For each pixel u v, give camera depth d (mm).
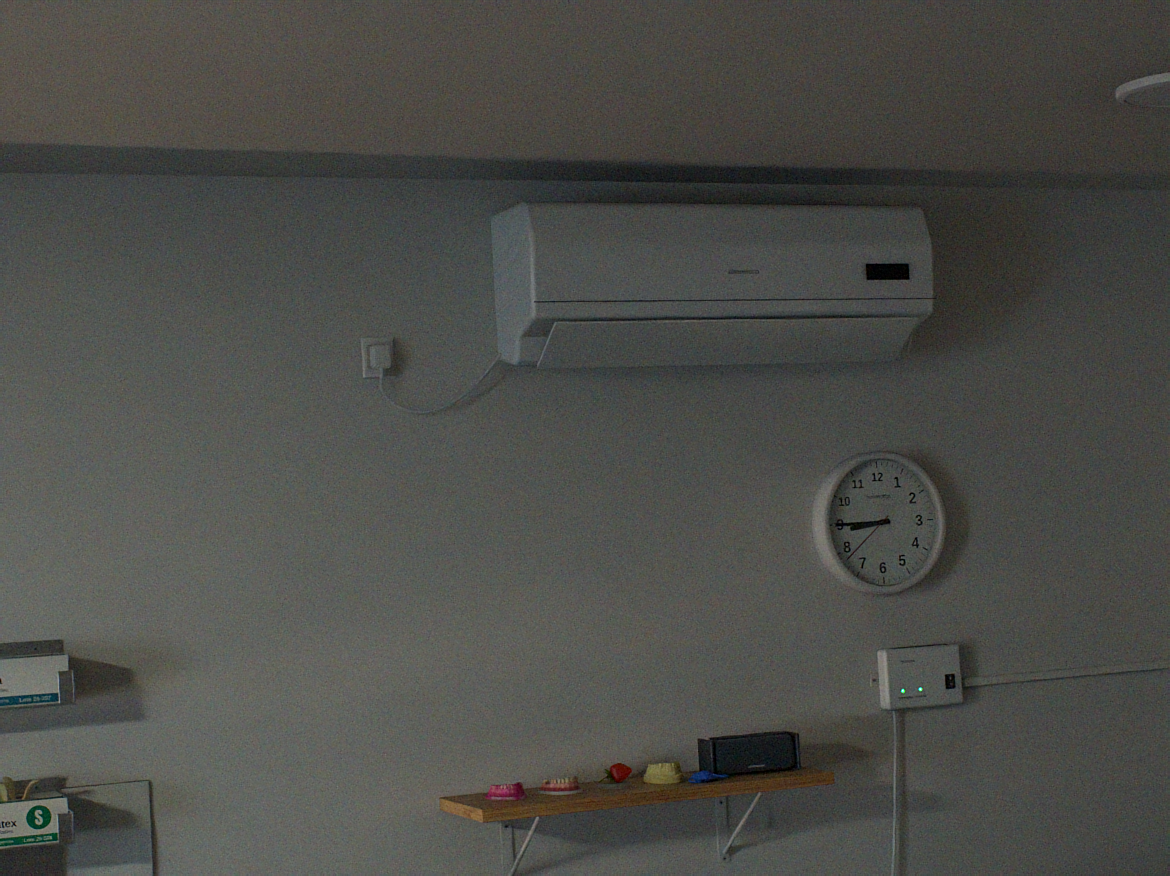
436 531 3695
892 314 3869
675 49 2843
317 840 3577
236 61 2770
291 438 3606
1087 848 4170
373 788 3620
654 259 3673
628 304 3659
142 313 3522
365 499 3649
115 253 3511
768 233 3768
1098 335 4260
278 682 3569
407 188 3716
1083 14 2772
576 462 3805
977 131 3571
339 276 3657
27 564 3423
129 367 3508
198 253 3565
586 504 3807
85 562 3459
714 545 3900
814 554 3978
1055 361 4216
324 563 3613
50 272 3468
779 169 3839
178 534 3521
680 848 3833
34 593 3425
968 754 4079
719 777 3680
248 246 3599
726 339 3768
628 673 3817
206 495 3543
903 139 3607
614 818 3788
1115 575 4238
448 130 3309
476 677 3705
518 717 3730
